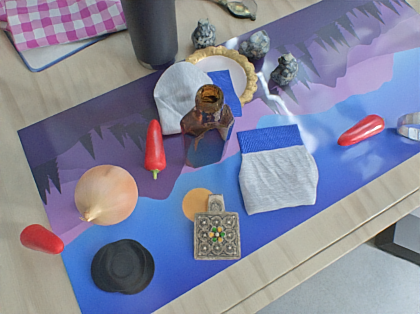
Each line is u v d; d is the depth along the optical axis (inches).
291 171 15.50
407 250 30.77
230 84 17.40
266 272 13.98
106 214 12.44
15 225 14.58
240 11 19.42
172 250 14.23
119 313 13.22
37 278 13.73
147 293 13.53
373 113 17.18
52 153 15.94
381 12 20.08
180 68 17.08
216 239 14.27
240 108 16.32
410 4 20.45
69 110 16.91
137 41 15.94
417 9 20.29
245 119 16.89
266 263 14.13
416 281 32.59
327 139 16.52
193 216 14.84
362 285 32.35
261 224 14.75
